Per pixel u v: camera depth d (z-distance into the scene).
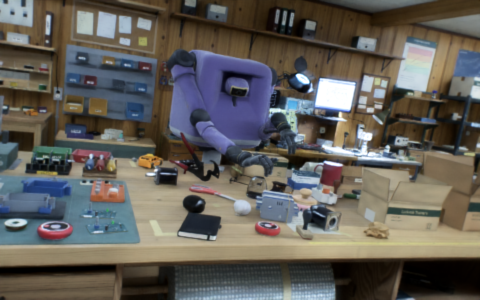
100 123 3.771
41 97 3.564
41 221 0.907
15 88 3.381
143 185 1.316
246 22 4.021
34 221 0.902
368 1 3.985
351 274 1.378
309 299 1.176
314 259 1.073
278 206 1.130
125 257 0.846
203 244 0.906
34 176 1.250
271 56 4.187
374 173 1.264
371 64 4.608
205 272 1.088
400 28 4.630
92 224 0.922
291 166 3.850
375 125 4.815
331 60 4.429
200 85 1.803
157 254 0.868
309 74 4.377
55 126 3.639
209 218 1.035
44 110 3.473
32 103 3.550
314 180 1.583
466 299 1.455
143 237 0.899
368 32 4.504
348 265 1.396
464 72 5.075
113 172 1.368
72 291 0.856
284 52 4.226
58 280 0.841
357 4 4.164
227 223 1.065
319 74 4.419
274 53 4.191
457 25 4.500
